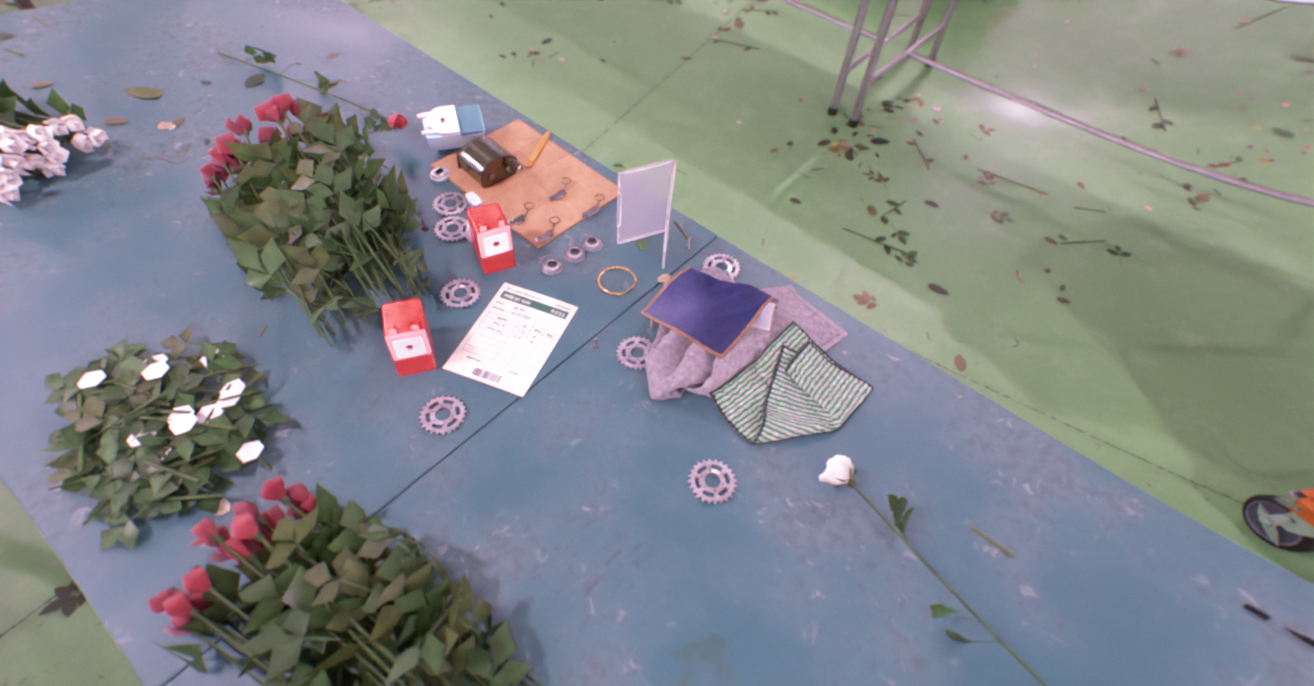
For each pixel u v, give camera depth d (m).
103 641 1.643
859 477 1.072
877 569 0.985
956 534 1.020
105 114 1.573
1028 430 1.132
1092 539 1.023
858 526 1.023
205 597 0.888
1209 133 2.948
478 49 3.237
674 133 2.891
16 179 1.365
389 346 1.103
